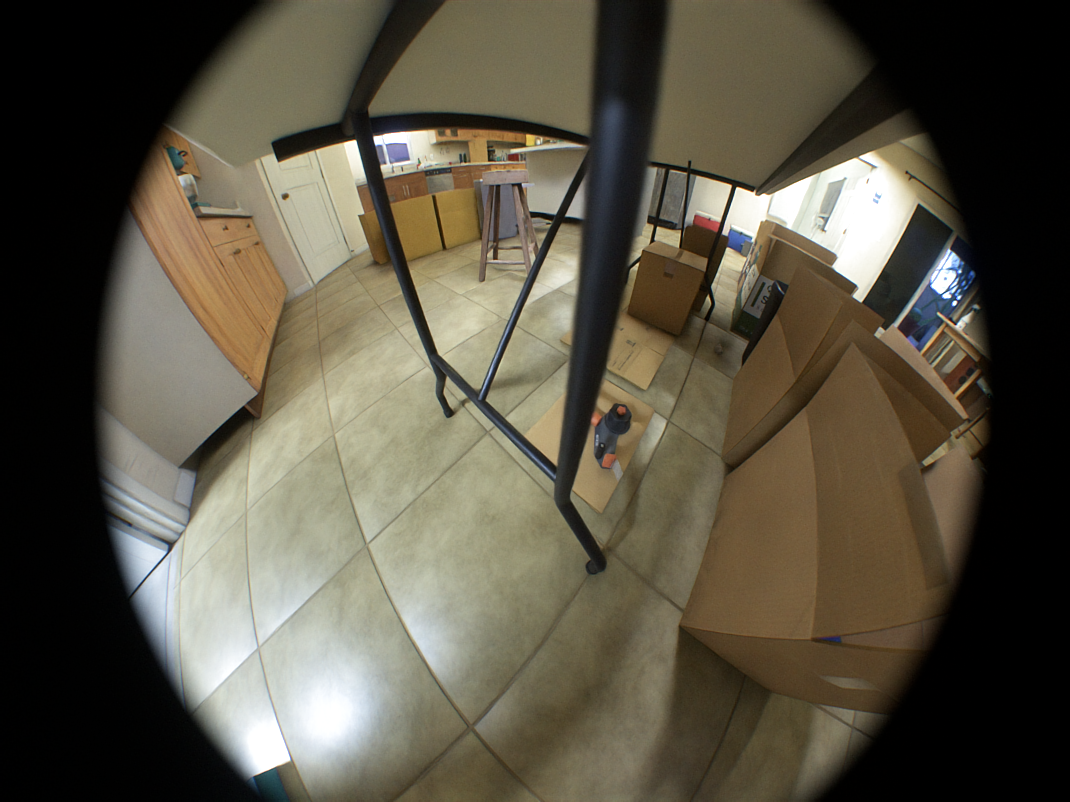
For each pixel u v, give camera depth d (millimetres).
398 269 293
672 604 375
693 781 143
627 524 494
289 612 293
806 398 340
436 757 192
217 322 442
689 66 113
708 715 220
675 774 160
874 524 96
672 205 2943
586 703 271
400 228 1653
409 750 190
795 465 280
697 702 242
